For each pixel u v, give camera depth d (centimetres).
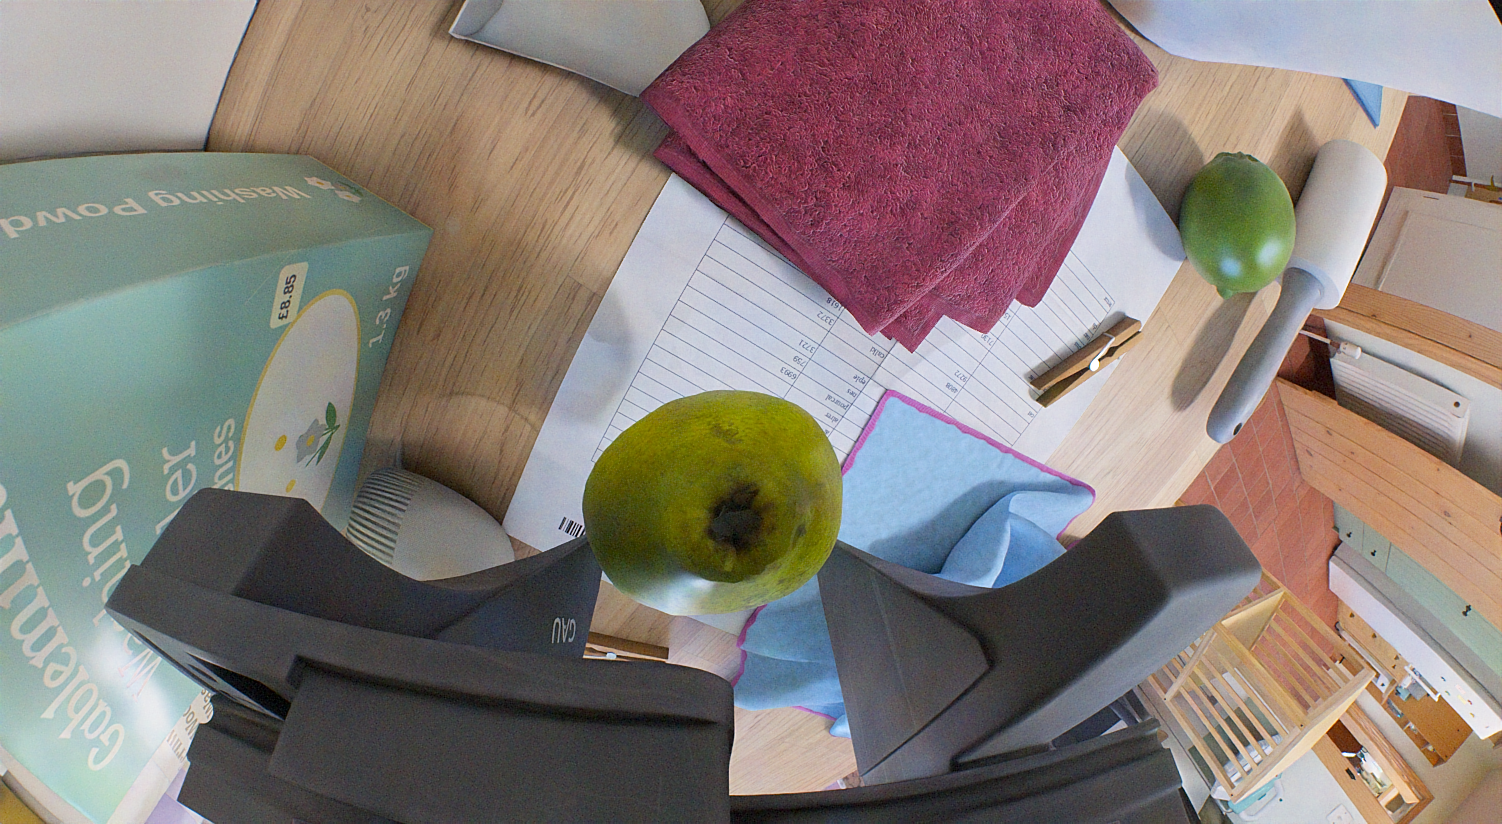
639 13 14.2
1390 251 82.6
